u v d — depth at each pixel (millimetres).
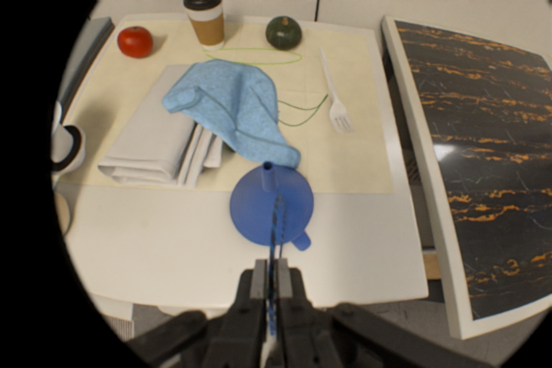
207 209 312
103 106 354
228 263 286
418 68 515
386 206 354
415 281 309
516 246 353
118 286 248
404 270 314
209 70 370
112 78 382
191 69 377
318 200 342
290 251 304
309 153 374
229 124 339
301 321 78
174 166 262
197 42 451
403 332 73
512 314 302
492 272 328
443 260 342
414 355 63
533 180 423
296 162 342
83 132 297
